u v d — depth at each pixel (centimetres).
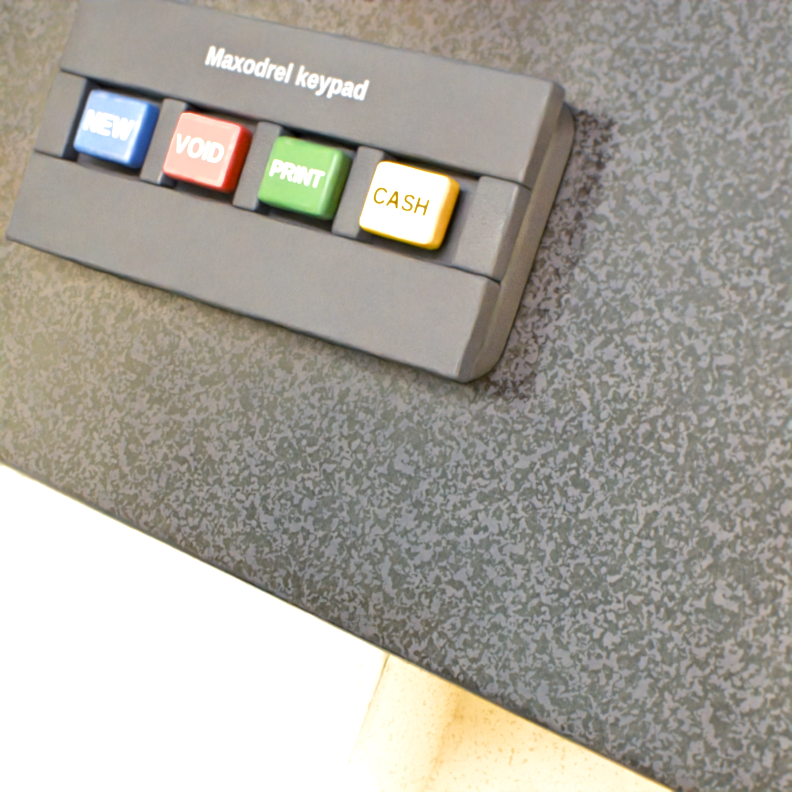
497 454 59.6
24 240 67.8
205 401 65.5
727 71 57.4
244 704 150.1
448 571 59.9
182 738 146.2
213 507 64.7
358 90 61.5
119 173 67.1
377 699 161.2
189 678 144.6
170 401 66.2
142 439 66.6
